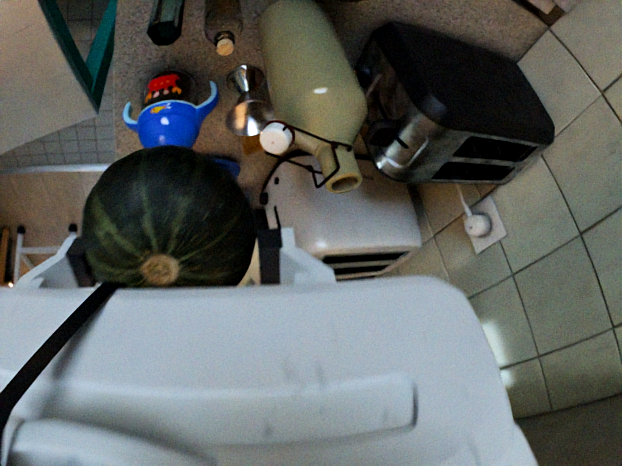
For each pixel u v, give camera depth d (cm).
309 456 6.4
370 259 68.5
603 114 40.3
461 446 6.5
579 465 23.2
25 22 28.2
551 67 47.3
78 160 167.6
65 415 6.4
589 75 41.3
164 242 11.9
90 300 9.3
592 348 42.4
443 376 8.3
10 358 7.1
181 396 7.7
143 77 41.8
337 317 10.0
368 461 6.3
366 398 8.0
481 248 63.1
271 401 7.8
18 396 5.1
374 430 7.3
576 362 44.7
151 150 12.3
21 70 33.8
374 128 39.9
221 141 58.0
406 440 6.8
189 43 39.5
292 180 62.5
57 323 8.6
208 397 7.8
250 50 43.3
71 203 197.5
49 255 244.7
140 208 11.3
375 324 9.8
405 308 10.3
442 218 73.5
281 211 64.1
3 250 185.3
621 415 28.8
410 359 8.8
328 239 58.5
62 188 182.2
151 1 32.3
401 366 8.6
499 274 60.4
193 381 7.8
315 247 58.3
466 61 43.4
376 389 8.3
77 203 199.6
